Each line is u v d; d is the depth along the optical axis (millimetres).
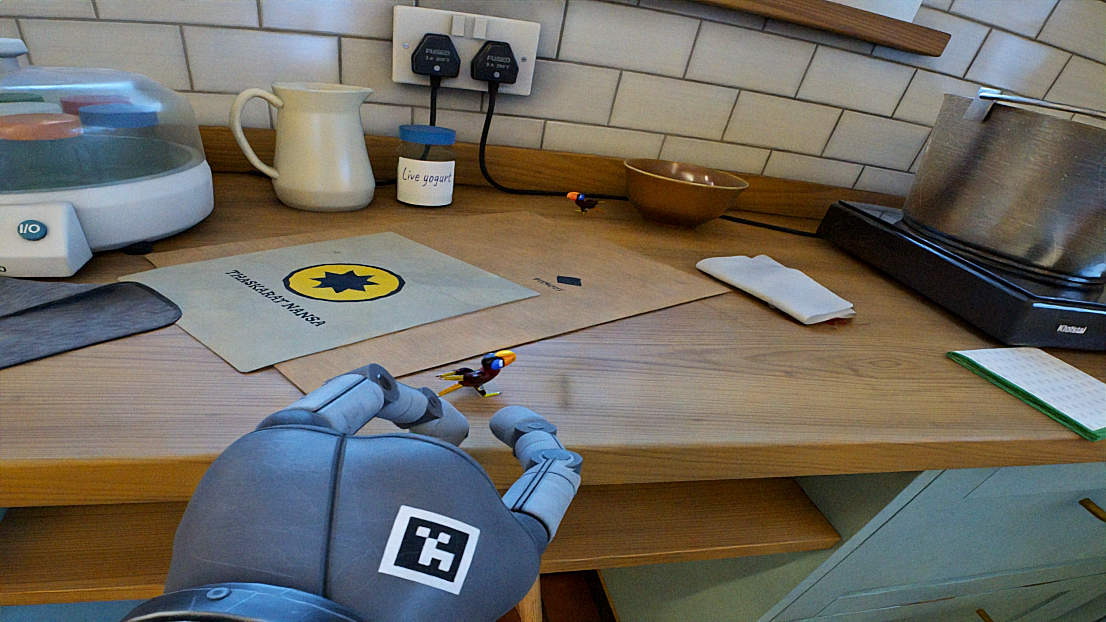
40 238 351
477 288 442
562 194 718
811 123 720
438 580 115
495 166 690
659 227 662
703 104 680
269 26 535
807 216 823
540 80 628
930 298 571
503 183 710
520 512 167
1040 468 465
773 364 412
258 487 116
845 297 557
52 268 361
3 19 476
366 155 545
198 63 549
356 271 440
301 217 535
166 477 264
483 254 507
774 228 734
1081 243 501
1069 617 1062
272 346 337
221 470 123
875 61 661
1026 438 384
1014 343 500
